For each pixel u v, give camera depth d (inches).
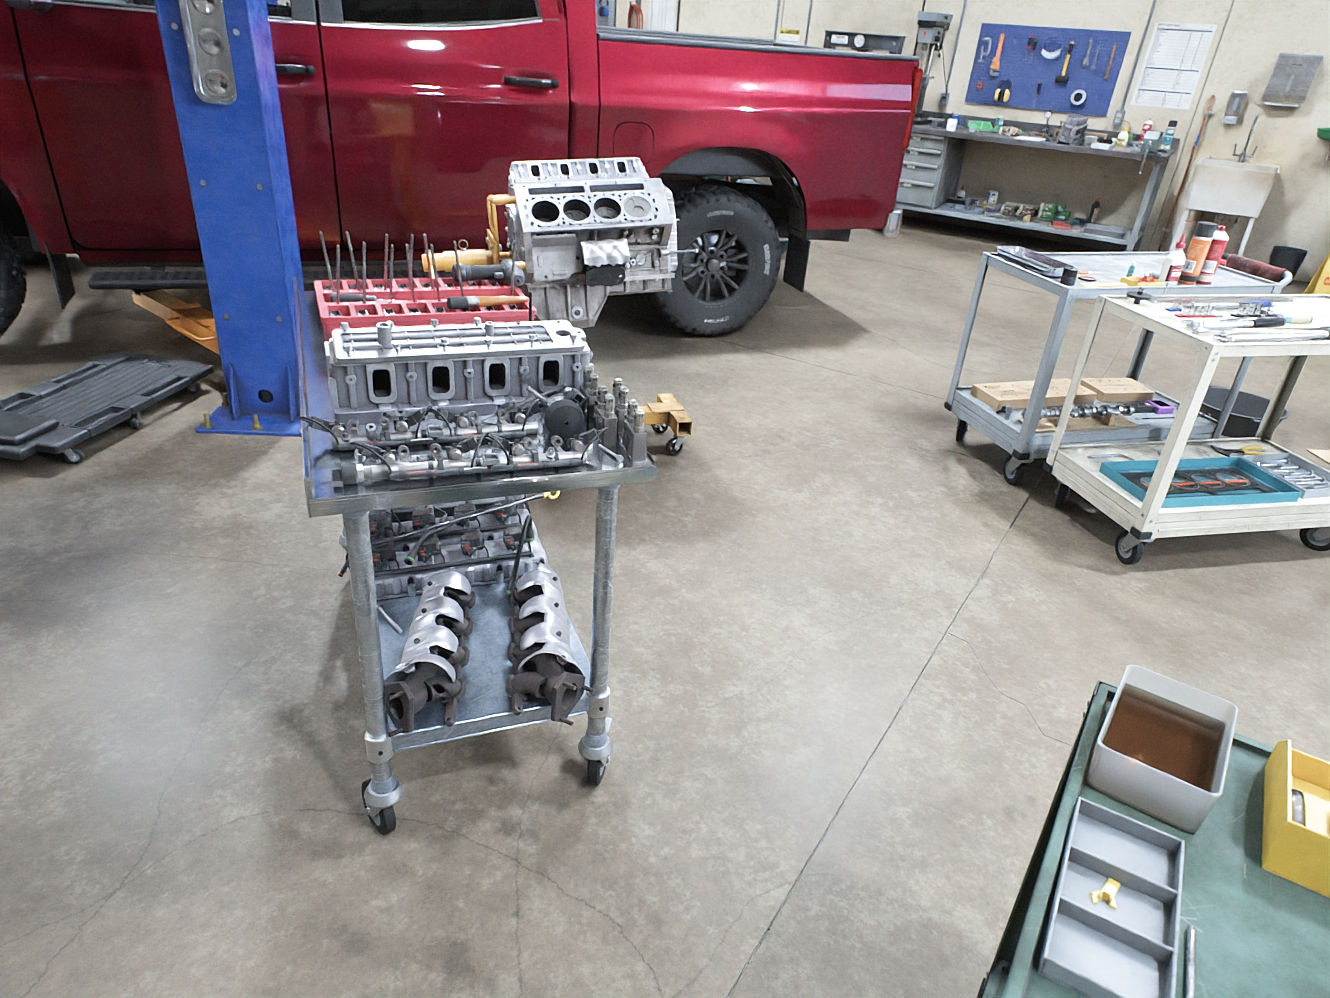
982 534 133.87
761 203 244.54
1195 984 34.84
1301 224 297.93
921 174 326.56
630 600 112.06
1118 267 147.19
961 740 94.26
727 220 194.25
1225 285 138.47
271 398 150.15
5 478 127.34
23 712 88.41
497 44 164.36
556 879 75.66
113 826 77.48
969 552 128.88
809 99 187.47
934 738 94.20
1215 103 298.12
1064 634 112.69
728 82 180.62
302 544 117.89
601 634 75.02
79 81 145.17
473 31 162.58
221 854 75.67
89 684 92.36
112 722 87.96
